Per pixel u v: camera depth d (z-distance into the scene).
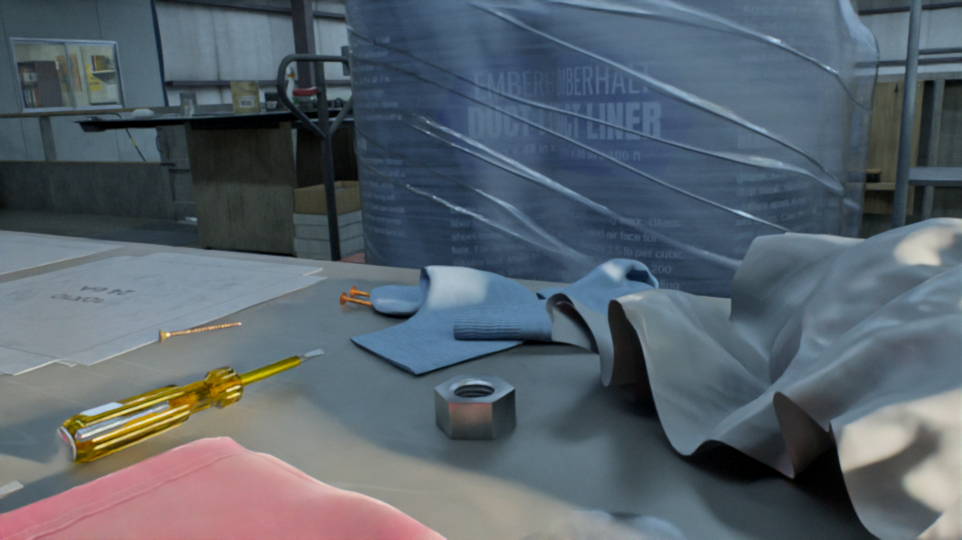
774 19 1.328
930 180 2.298
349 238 3.742
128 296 0.542
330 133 2.707
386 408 0.330
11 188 8.192
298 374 0.376
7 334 0.461
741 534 0.227
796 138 1.411
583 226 1.551
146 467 0.268
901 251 0.268
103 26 9.578
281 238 4.802
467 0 1.576
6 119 8.614
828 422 0.228
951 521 0.190
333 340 0.427
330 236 2.769
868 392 0.224
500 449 0.288
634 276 0.478
